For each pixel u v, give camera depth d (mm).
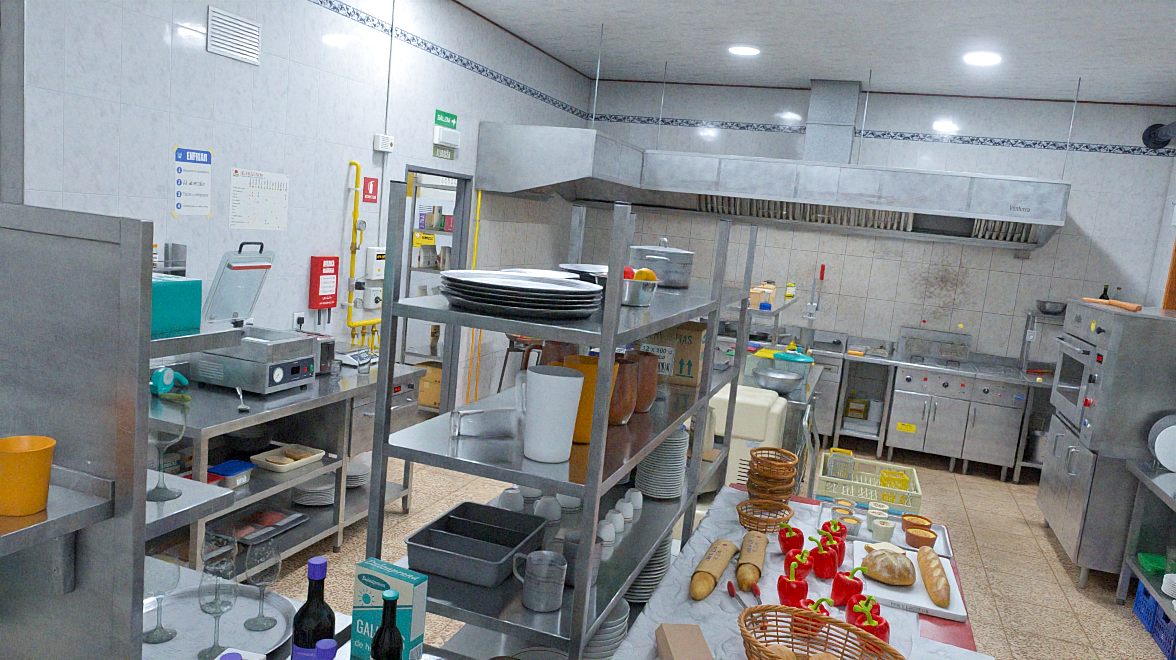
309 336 3994
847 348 7511
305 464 3996
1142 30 4789
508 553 2035
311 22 4397
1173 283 6433
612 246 1631
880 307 7705
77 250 1237
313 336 4000
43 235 1257
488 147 6307
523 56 6871
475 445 1908
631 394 2215
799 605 2024
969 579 4715
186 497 1451
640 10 5500
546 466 1805
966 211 6431
